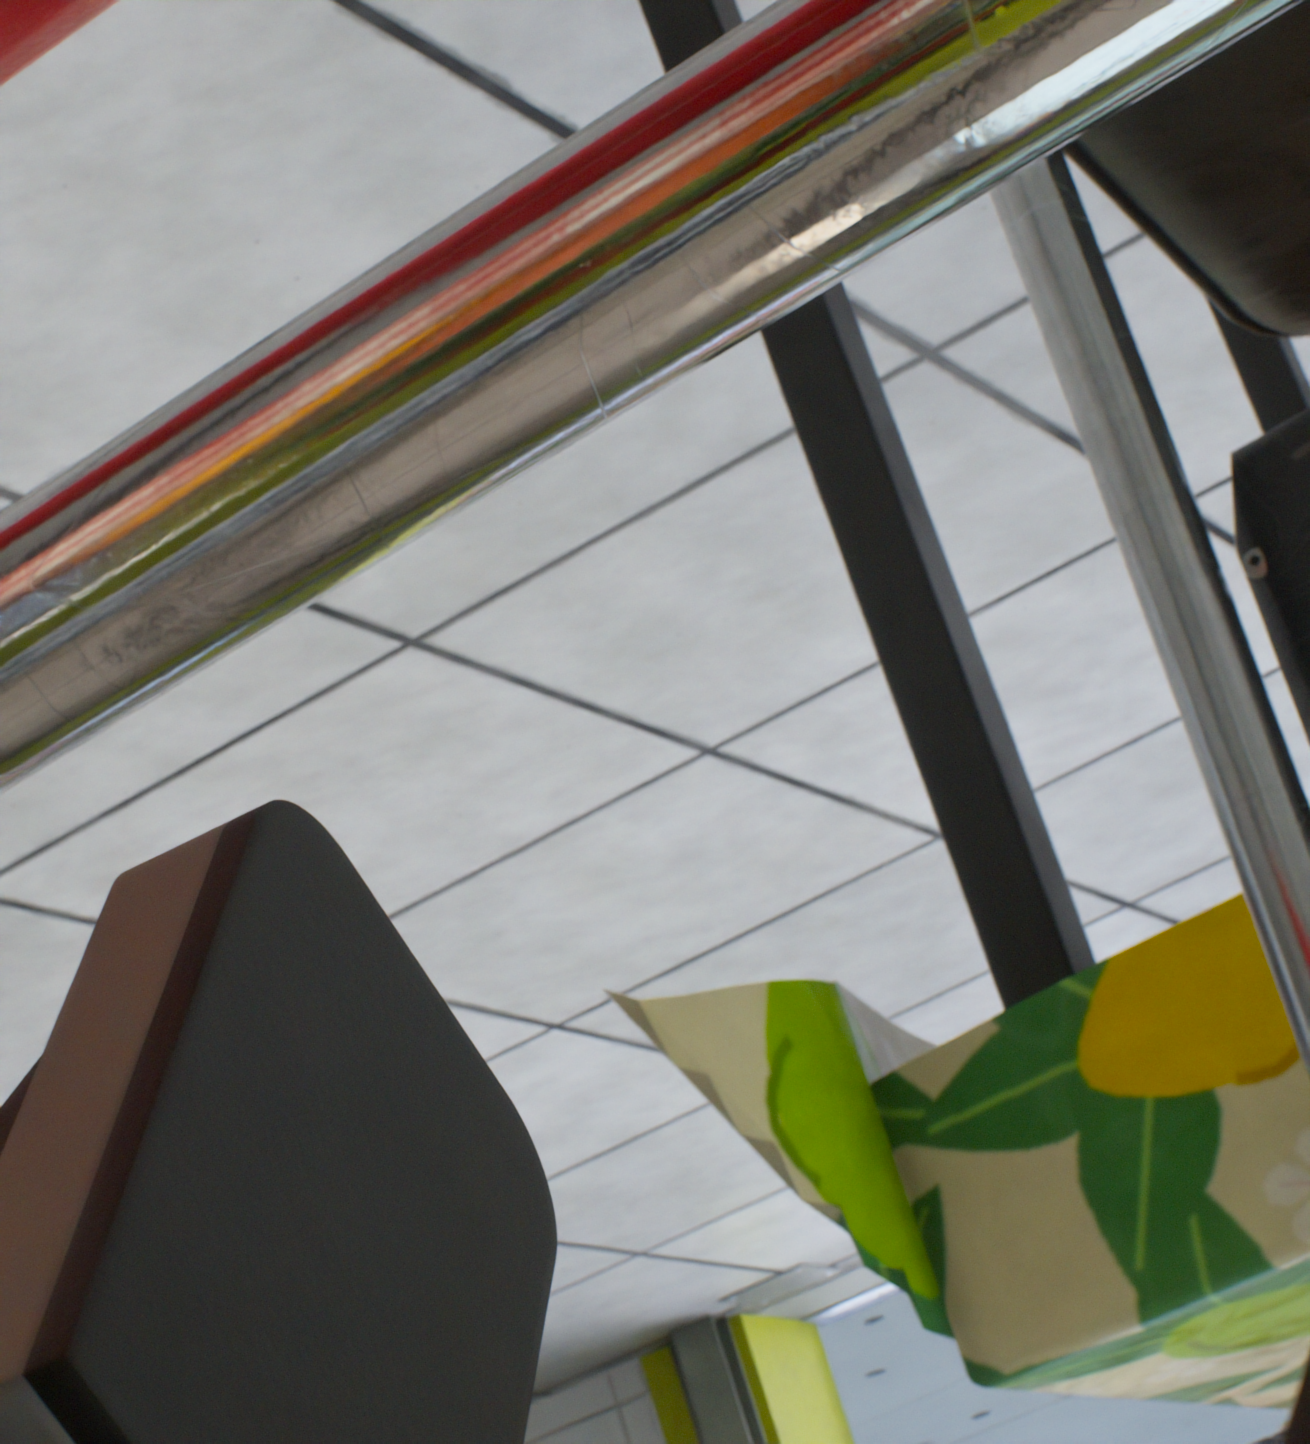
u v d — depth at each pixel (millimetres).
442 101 1837
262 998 130
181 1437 112
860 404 1374
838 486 1372
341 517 312
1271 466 898
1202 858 3331
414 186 1903
